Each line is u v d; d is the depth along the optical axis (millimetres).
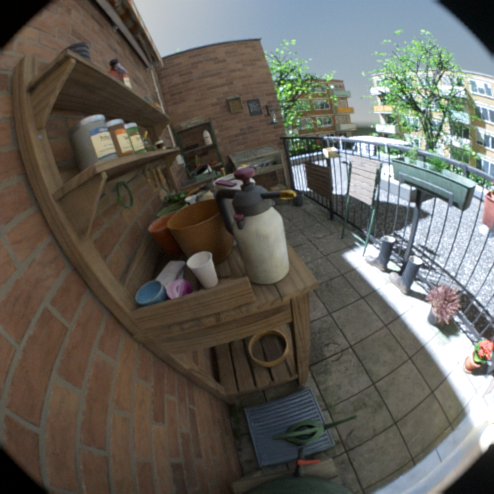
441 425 301
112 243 502
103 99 369
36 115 143
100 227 457
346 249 1802
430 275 1177
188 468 292
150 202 937
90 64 174
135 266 547
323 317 1273
